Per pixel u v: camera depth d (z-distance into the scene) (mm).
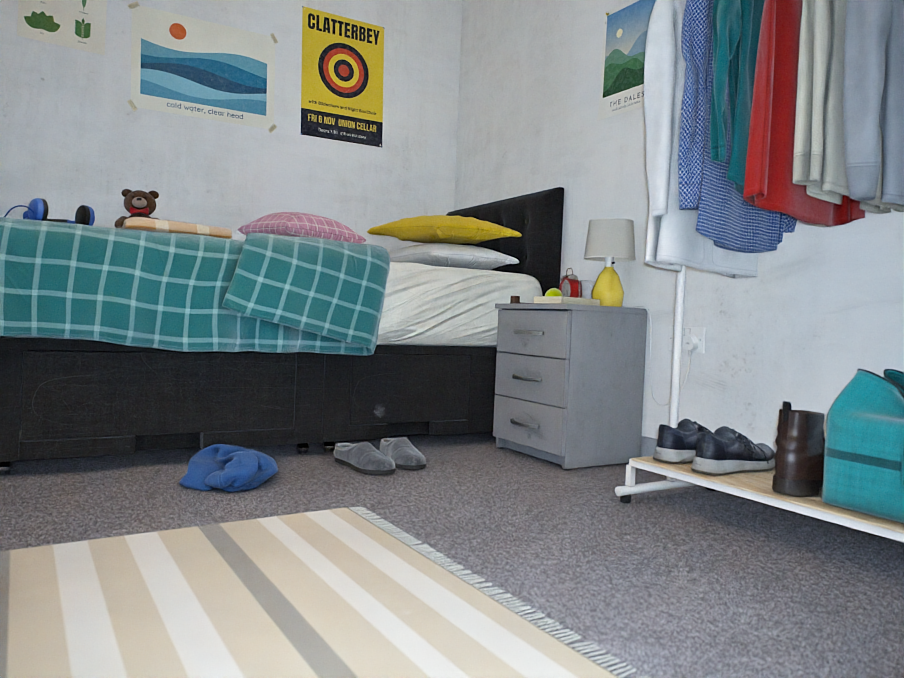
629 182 2492
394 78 3370
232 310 2018
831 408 1410
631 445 2356
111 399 1931
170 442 2054
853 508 1359
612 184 2568
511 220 2964
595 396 2259
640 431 2377
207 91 2911
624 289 2499
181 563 1246
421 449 2458
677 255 1718
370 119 3310
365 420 2347
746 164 1494
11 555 1249
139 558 1262
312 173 3169
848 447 1365
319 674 883
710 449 1657
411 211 3448
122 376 1944
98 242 1840
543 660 945
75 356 1880
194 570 1215
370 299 2211
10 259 1728
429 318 2432
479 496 1835
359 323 2186
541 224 2796
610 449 2304
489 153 3299
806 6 1381
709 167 1639
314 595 1130
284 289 2063
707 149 1631
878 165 1290
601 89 2631
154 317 1916
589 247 2369
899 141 1301
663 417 2325
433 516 1631
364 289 2206
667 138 1682
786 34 1511
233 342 2028
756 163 1479
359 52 3267
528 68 3045
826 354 1844
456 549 1403
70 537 1376
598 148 2639
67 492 1702
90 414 1905
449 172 3556
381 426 2380
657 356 2355
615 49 2572
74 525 1452
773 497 1468
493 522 1603
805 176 1394
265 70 3037
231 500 1694
